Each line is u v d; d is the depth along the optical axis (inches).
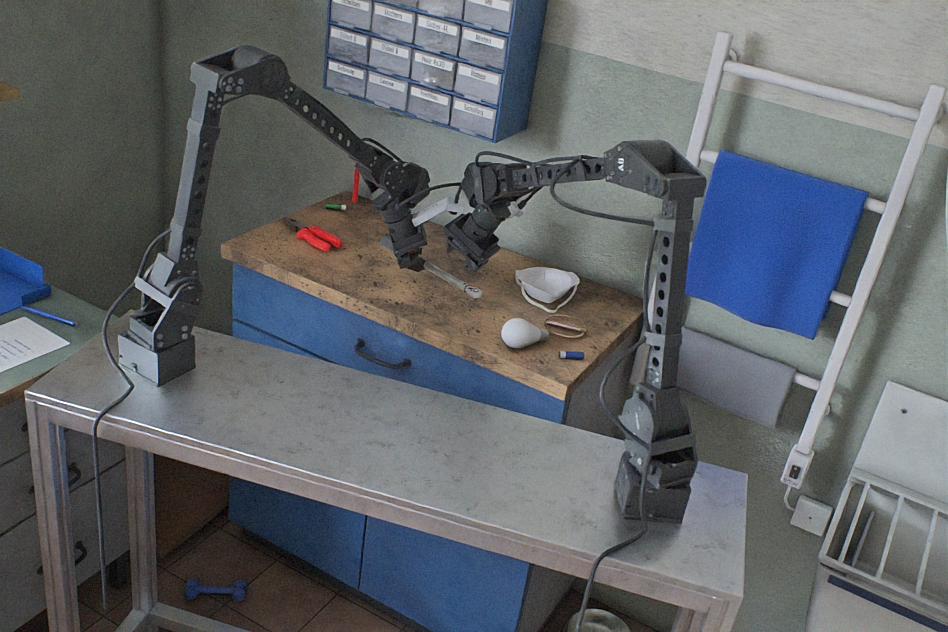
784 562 90.78
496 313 81.39
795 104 75.23
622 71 80.98
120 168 106.28
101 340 69.89
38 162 96.59
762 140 77.47
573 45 82.23
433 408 68.32
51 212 100.17
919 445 79.62
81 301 84.38
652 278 86.65
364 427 65.25
